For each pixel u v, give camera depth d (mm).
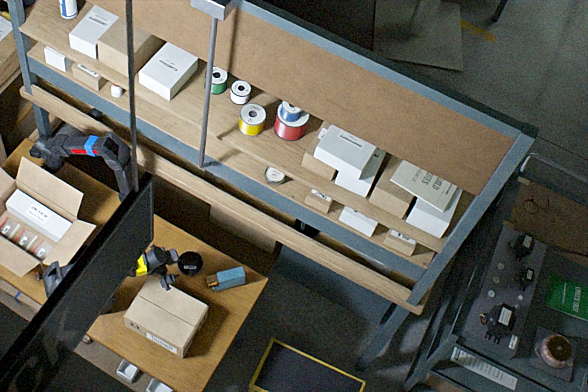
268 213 2784
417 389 3033
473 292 2700
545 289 2723
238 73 2228
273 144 2492
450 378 2772
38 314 732
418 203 2267
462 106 1835
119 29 2620
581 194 3966
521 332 2541
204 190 2796
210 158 2639
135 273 2410
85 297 819
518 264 2726
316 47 1979
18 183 2829
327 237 2734
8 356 699
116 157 2617
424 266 2398
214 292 2714
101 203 2924
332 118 2135
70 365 909
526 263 2730
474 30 4750
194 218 3523
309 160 2398
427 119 1934
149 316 2524
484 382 2767
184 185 2842
